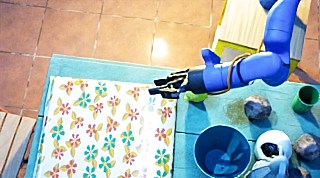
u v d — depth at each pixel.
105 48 2.666
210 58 1.309
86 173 1.643
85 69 1.797
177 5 2.801
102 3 2.777
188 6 2.803
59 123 1.703
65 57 1.838
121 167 1.658
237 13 1.949
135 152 1.680
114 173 1.649
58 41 2.666
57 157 1.656
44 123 1.703
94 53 2.651
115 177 1.644
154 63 2.648
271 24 1.255
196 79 1.303
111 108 1.739
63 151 1.666
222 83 1.280
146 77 1.799
